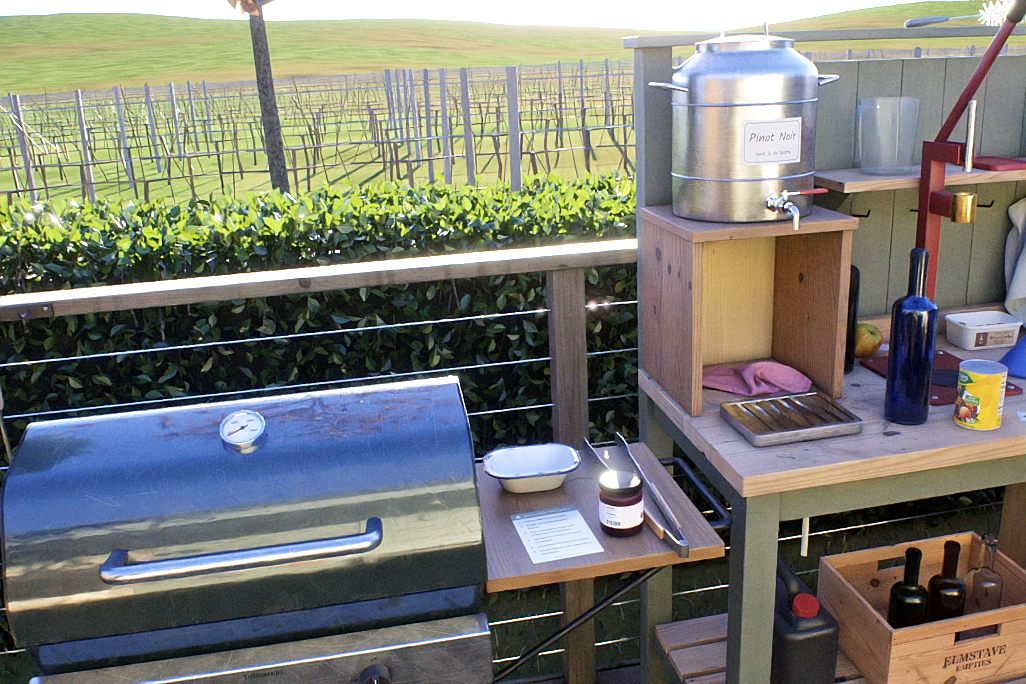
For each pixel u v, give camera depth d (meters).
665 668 2.024
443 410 1.255
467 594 1.205
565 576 1.248
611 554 1.272
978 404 1.481
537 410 2.651
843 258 1.576
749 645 1.515
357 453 1.185
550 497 1.448
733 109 1.488
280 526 1.149
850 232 1.564
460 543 1.181
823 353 1.676
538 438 2.505
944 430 1.501
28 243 2.142
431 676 1.177
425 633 1.176
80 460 1.156
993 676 1.825
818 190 1.485
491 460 1.501
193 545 1.129
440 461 1.196
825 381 1.679
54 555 1.101
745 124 1.490
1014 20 1.414
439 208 2.330
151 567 1.049
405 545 1.169
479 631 1.175
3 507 1.103
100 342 2.345
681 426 1.638
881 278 1.966
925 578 2.079
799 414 1.589
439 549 1.176
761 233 1.520
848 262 1.581
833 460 1.415
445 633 1.174
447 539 1.178
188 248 2.214
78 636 1.111
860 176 1.756
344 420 1.234
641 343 1.898
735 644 1.534
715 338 1.862
